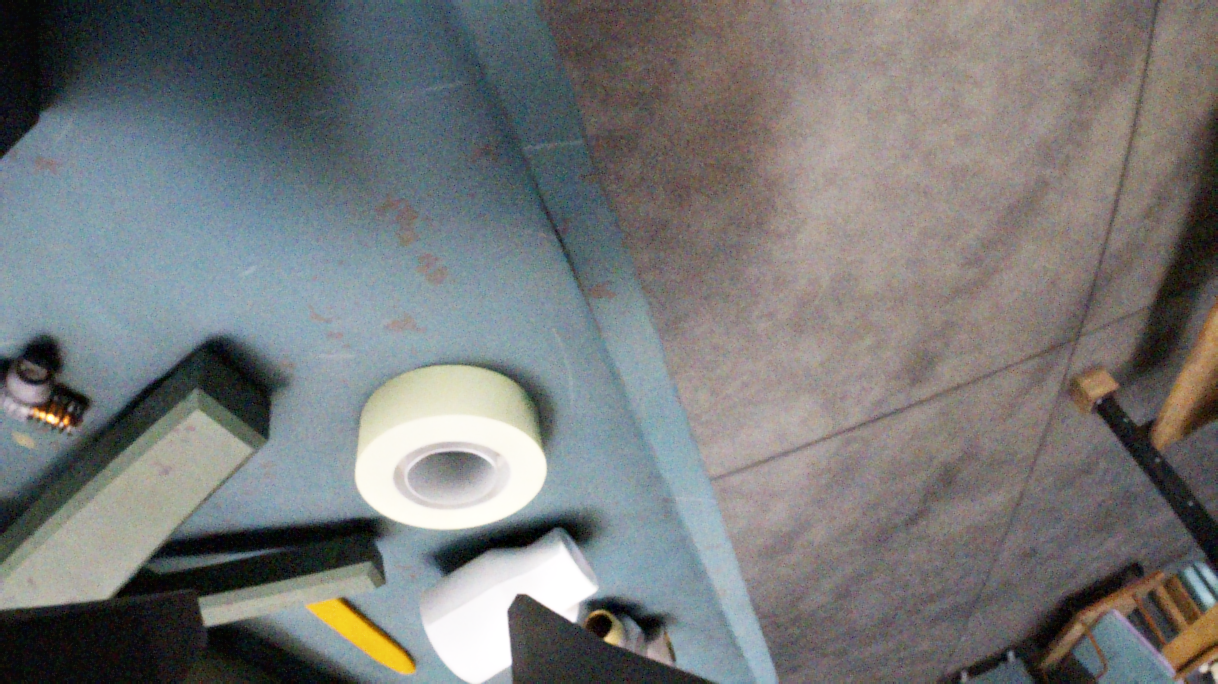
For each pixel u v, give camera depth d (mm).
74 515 150
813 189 1192
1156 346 1890
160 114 119
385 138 136
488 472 200
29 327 143
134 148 122
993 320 1579
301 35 117
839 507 2058
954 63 1063
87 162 121
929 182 1235
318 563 209
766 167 1140
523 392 195
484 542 250
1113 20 1049
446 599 227
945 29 1015
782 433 1698
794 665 3177
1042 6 1011
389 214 149
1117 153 1281
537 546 238
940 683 4576
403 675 327
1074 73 1119
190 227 138
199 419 148
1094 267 1531
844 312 1436
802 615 2673
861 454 1863
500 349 184
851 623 2915
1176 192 1410
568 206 117
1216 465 2963
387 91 129
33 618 62
